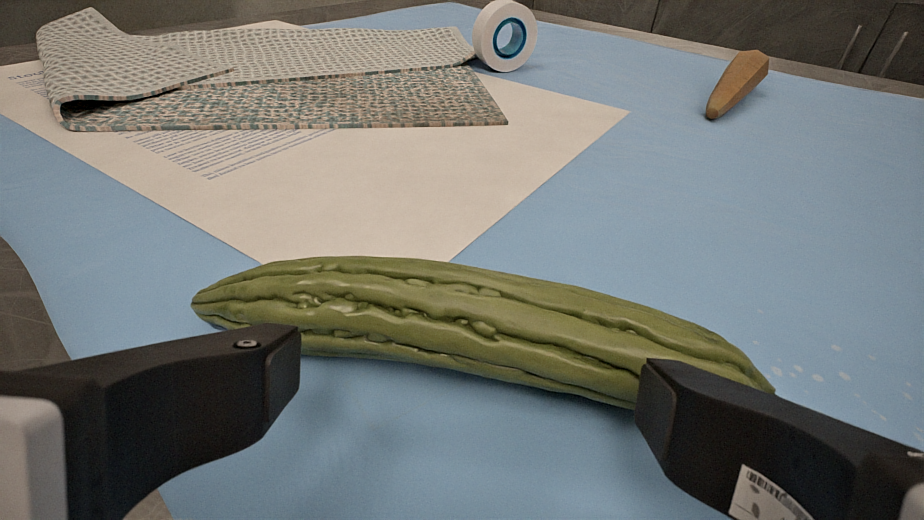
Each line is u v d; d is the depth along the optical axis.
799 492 0.083
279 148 0.300
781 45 1.389
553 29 0.599
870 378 0.177
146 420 0.086
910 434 0.159
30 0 1.435
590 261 0.225
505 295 0.148
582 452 0.148
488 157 0.305
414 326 0.144
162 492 0.132
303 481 0.136
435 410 0.157
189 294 0.194
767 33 1.397
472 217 0.248
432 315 0.144
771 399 0.098
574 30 0.600
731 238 0.246
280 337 0.111
